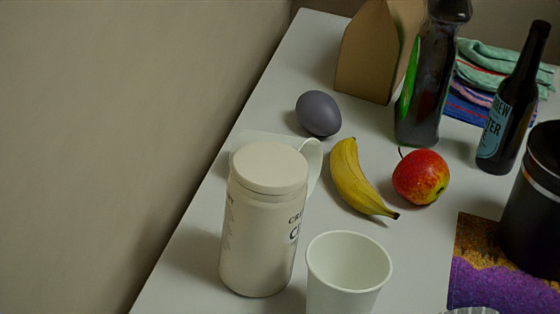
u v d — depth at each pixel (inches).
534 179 36.73
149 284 35.26
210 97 43.93
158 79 33.96
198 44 38.81
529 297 37.49
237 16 45.46
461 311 35.94
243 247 33.62
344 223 40.16
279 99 48.67
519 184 37.97
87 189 28.95
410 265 38.29
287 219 32.85
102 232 31.76
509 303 37.01
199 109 42.18
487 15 59.37
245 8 46.96
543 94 49.94
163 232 41.19
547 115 51.04
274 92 49.24
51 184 25.68
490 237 40.63
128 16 28.67
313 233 39.28
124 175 32.69
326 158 44.40
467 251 39.56
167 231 41.95
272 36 57.92
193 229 38.45
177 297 34.85
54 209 26.43
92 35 25.93
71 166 26.94
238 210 32.79
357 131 46.92
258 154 33.25
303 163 33.13
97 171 29.50
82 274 30.68
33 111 23.12
